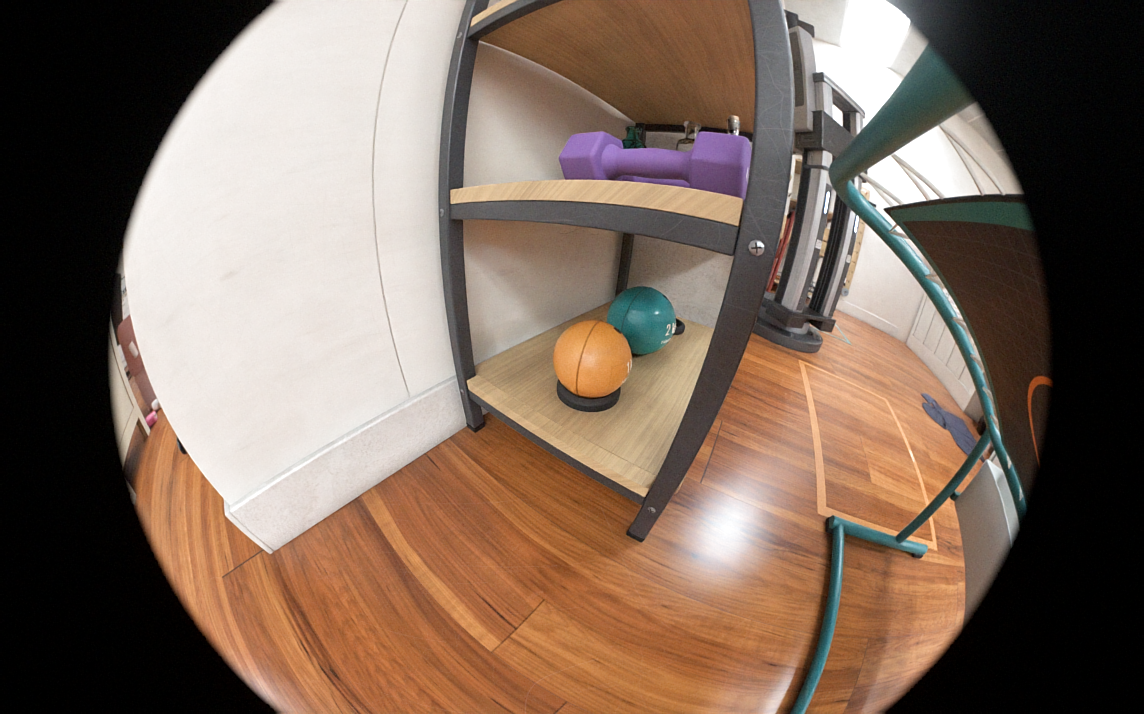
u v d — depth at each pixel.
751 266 0.140
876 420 0.536
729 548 0.298
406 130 0.212
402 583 0.217
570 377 0.345
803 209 0.724
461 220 0.302
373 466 0.322
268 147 0.087
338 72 0.097
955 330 0.100
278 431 0.193
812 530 0.295
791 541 0.288
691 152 0.167
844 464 0.410
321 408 0.247
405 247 0.288
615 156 0.220
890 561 0.175
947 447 0.349
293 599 0.116
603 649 0.186
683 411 0.388
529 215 0.222
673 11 0.115
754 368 0.762
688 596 0.242
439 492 0.351
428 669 0.127
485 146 0.310
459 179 0.272
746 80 0.217
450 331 0.374
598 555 0.298
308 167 0.142
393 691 0.080
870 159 0.070
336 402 0.266
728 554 0.290
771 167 0.108
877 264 1.494
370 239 0.244
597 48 0.222
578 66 0.281
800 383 0.704
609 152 0.220
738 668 0.137
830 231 0.799
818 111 0.464
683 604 0.233
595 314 0.691
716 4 0.082
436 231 0.315
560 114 0.382
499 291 0.455
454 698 0.102
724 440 0.495
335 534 0.237
